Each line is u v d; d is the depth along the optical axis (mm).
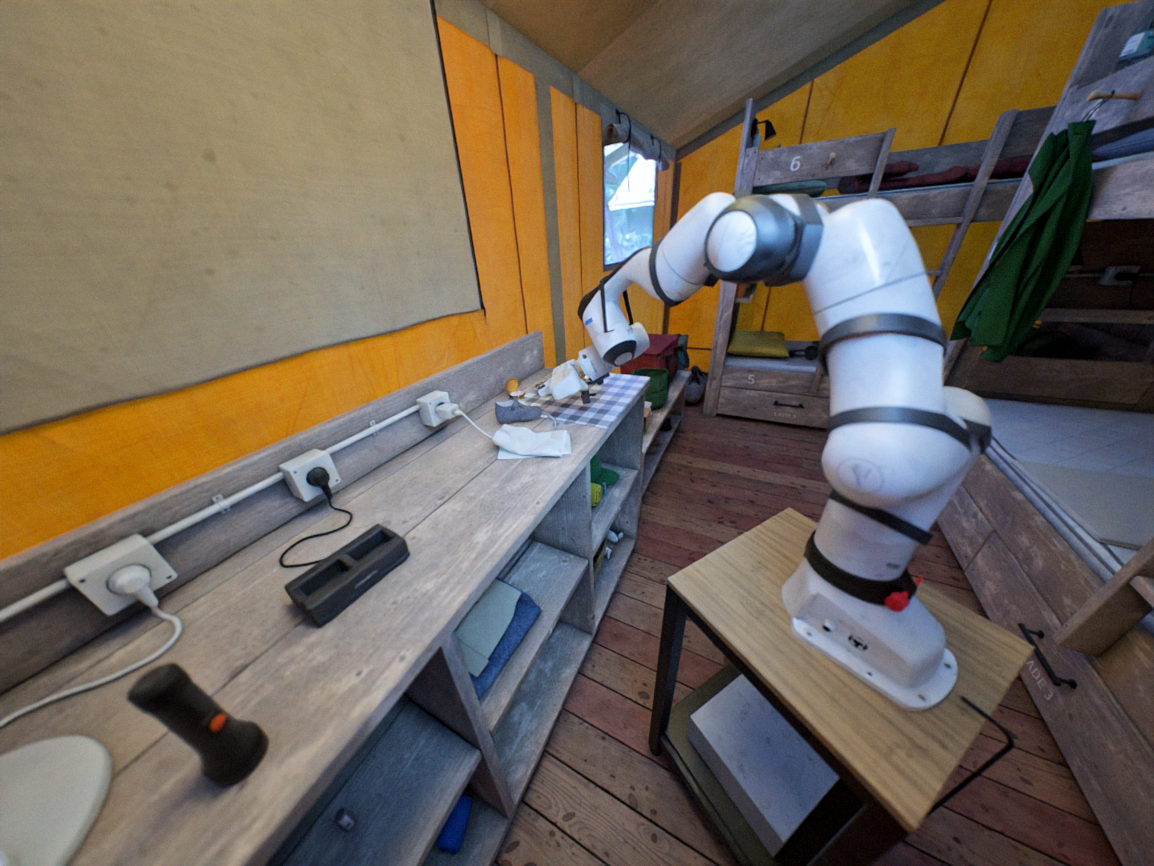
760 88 2390
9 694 440
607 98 1740
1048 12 1919
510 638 823
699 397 3005
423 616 499
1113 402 1700
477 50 1017
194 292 592
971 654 531
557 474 783
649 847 861
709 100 2226
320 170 720
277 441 744
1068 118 1353
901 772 423
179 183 556
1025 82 2046
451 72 955
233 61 584
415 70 858
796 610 583
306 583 517
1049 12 1918
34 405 477
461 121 1011
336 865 553
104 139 488
